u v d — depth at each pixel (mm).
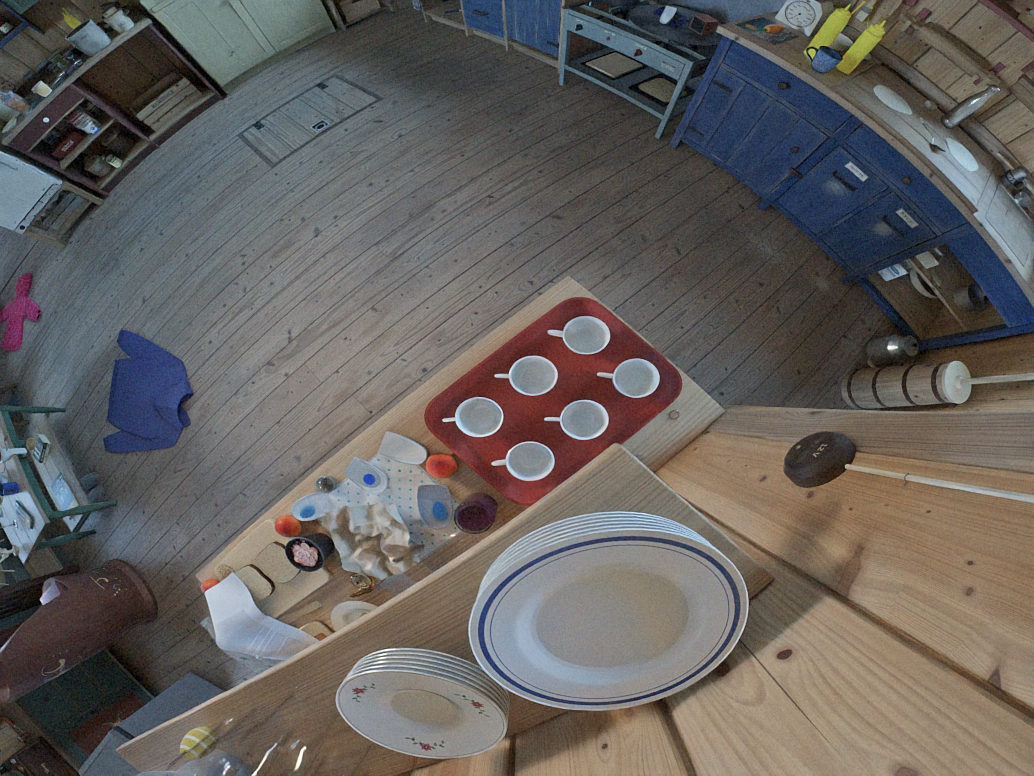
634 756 163
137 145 1653
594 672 213
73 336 1584
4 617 921
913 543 186
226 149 1715
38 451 1291
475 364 750
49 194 1297
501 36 1661
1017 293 803
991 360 994
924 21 592
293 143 1701
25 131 926
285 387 1532
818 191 1264
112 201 1704
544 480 720
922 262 1180
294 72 1798
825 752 96
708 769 127
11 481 981
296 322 1567
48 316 1608
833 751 94
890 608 159
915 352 1294
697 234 1601
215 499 1469
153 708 930
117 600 1161
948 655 102
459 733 206
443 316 1561
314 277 1591
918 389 1083
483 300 1568
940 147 755
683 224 1607
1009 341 953
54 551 1402
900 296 1443
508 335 757
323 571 681
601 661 216
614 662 216
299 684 249
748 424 601
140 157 1705
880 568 192
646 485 275
